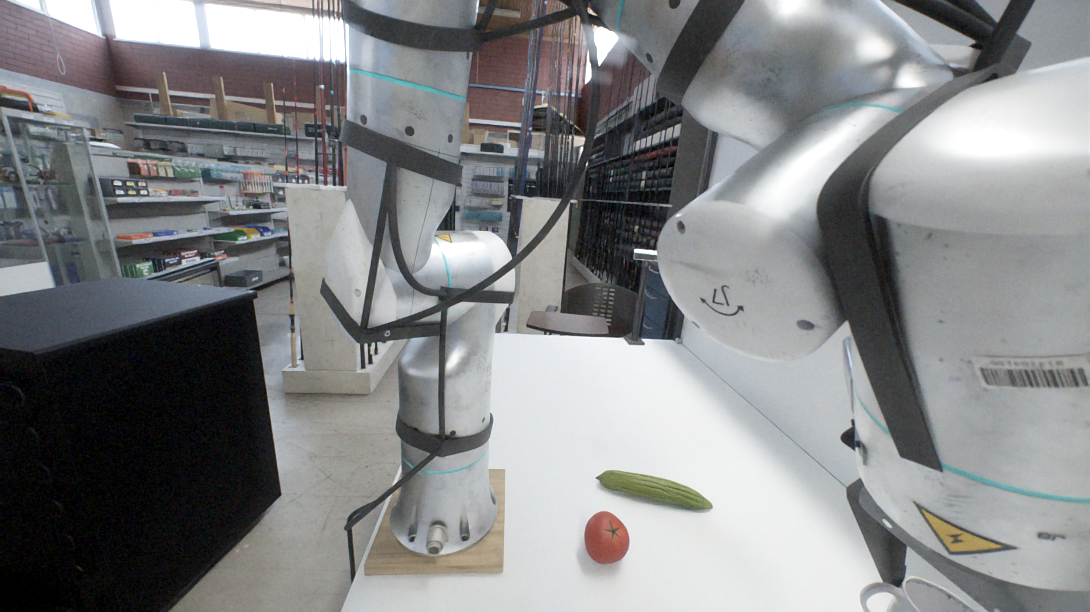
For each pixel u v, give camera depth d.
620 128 5.362
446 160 0.350
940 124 0.123
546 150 4.897
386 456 1.803
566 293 2.149
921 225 0.109
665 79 0.259
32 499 0.846
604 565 0.526
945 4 0.174
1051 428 0.115
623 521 0.601
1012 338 0.107
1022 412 0.117
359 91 0.312
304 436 1.901
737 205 0.173
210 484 1.161
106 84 7.960
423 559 0.497
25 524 0.882
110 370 0.880
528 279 2.992
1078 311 0.095
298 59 8.334
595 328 1.625
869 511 0.263
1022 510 0.138
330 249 0.389
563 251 2.954
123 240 2.624
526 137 3.072
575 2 0.279
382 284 0.365
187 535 1.104
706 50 0.229
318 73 8.441
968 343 0.115
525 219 2.859
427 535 0.498
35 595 0.980
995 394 0.118
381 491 1.594
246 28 8.151
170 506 1.048
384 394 2.337
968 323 0.112
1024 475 0.129
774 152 0.198
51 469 0.845
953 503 0.155
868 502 0.259
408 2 0.281
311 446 1.833
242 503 1.286
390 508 0.571
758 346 0.202
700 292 0.213
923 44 0.203
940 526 0.167
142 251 2.954
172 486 1.047
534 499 0.631
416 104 0.313
